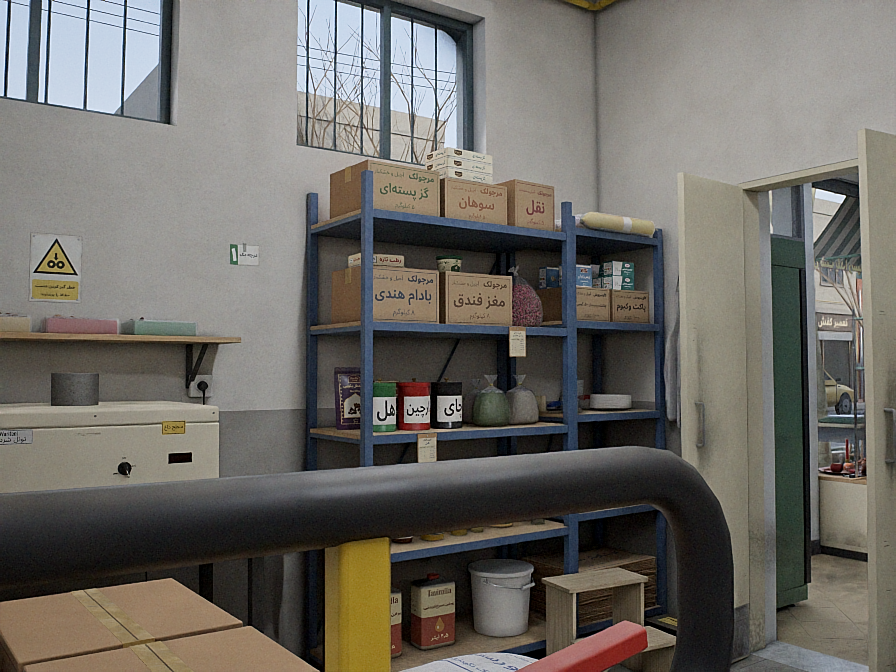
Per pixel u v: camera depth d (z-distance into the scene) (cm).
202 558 26.2
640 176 419.1
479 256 396.0
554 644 331.6
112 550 24.2
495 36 407.4
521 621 351.6
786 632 386.9
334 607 29.4
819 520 554.5
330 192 334.8
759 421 369.0
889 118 314.0
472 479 32.0
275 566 330.3
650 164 413.7
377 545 29.9
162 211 310.2
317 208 343.3
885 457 269.5
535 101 420.8
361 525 29.0
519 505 33.2
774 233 540.3
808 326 555.4
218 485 26.8
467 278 340.1
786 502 423.6
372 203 304.9
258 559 257.9
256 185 332.3
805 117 343.6
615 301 389.8
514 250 390.8
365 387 300.1
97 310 295.3
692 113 392.7
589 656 35.8
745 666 342.9
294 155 342.4
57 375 246.9
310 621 333.8
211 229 320.9
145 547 24.7
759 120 362.1
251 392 327.6
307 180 345.4
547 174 423.4
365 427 299.5
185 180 315.7
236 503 26.5
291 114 342.4
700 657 40.1
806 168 342.9
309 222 342.2
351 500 28.8
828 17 335.5
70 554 23.5
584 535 428.2
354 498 28.9
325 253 348.9
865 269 271.5
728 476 347.1
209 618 136.0
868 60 321.2
